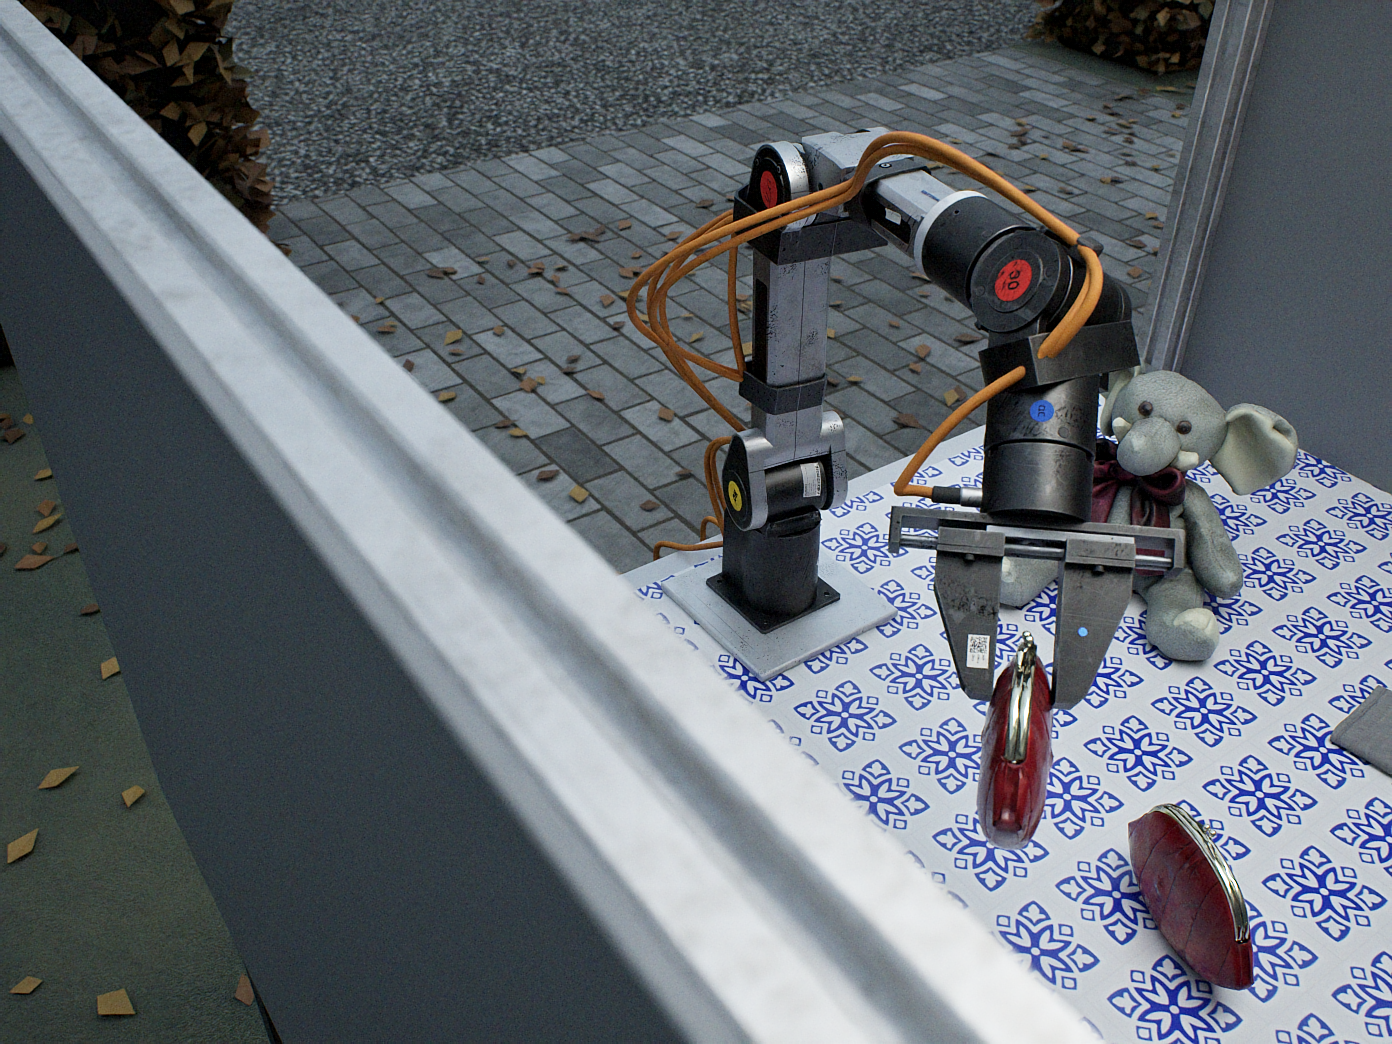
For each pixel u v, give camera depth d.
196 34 2.933
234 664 0.409
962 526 0.683
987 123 4.479
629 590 0.244
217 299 0.346
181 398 0.325
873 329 3.203
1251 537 1.262
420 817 0.257
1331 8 1.210
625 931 0.182
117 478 0.511
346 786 0.315
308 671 0.306
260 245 0.374
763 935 0.181
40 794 1.940
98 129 0.462
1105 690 1.083
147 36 2.824
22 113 0.468
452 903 0.259
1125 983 0.853
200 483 0.345
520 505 0.267
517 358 3.067
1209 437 1.118
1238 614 1.166
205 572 0.394
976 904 0.904
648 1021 0.179
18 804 1.923
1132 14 4.863
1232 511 1.298
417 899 0.288
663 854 0.193
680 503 2.578
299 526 0.261
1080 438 0.663
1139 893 0.912
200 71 2.890
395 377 0.311
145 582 0.556
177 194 0.405
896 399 2.918
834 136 0.867
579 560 0.252
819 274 0.978
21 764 1.989
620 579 0.247
